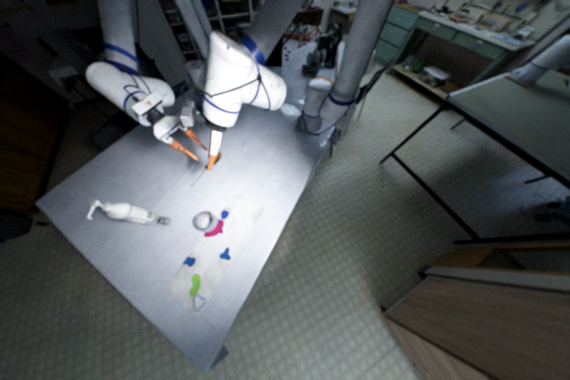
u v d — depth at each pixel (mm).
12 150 1410
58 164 1783
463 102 1006
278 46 1332
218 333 533
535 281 670
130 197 785
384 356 1018
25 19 1538
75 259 1283
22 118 1588
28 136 1583
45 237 1366
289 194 804
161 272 623
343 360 1009
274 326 1099
